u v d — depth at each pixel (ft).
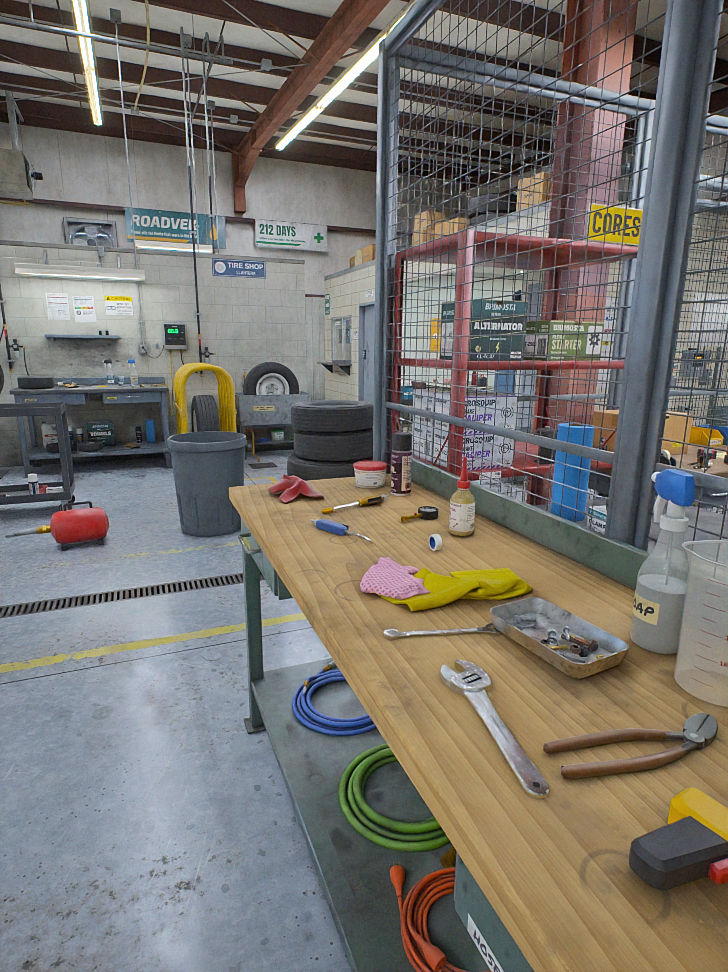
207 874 4.905
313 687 6.316
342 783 4.981
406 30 6.215
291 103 24.089
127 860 5.031
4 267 19.453
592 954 1.467
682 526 2.792
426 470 6.206
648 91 25.472
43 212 32.829
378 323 7.423
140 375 21.853
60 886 4.784
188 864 4.998
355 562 4.098
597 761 2.151
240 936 4.394
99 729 6.731
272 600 10.167
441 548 4.398
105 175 33.543
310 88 22.399
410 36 6.180
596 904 1.598
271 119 27.540
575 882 1.664
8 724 6.803
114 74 24.287
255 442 22.980
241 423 22.082
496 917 1.873
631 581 3.691
